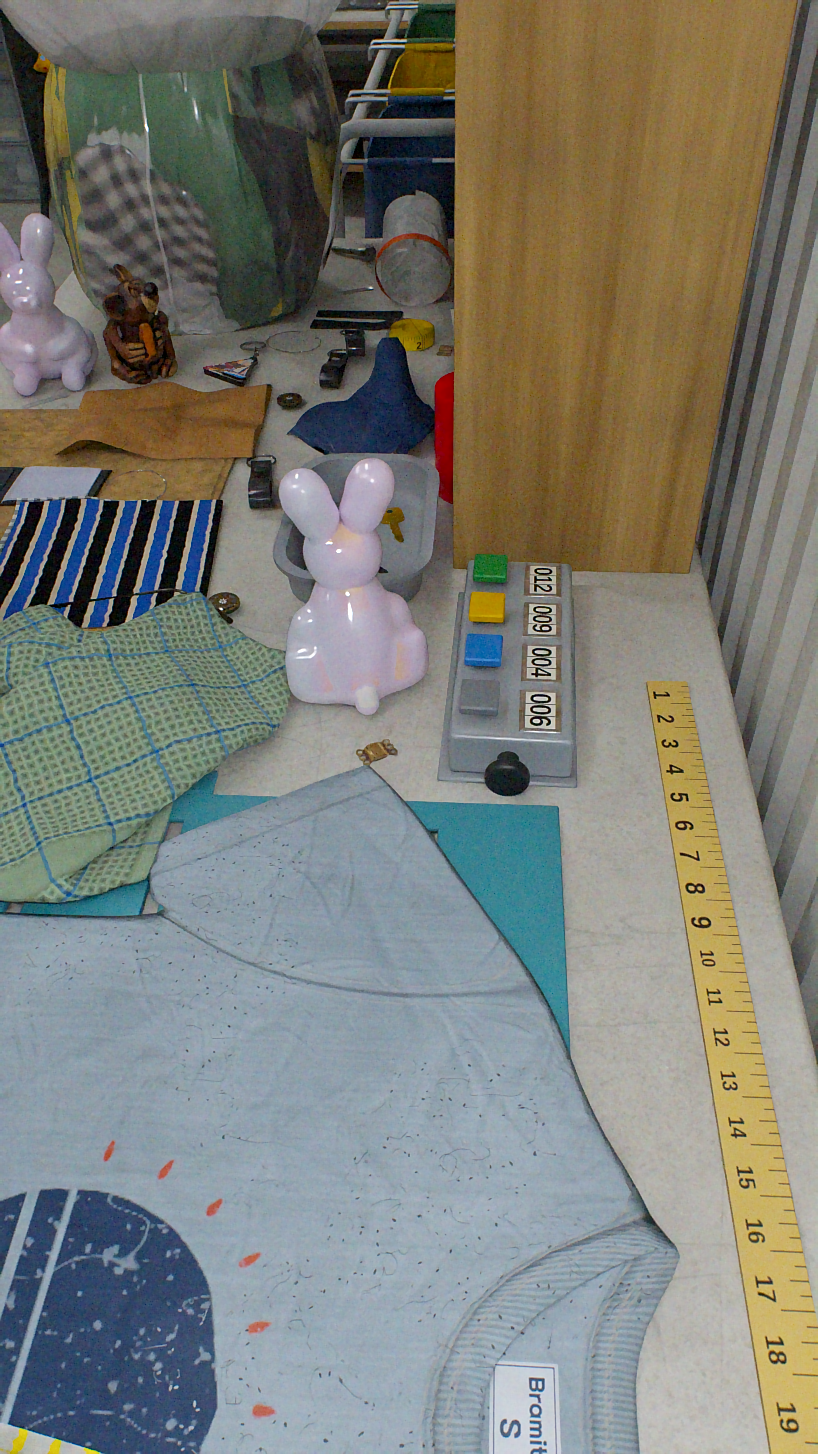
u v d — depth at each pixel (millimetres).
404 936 611
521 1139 523
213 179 1115
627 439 811
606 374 777
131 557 915
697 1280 488
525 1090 542
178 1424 437
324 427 1076
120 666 735
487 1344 456
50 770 687
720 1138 533
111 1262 484
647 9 622
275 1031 568
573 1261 481
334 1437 433
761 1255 491
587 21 628
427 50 2102
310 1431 434
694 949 615
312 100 1158
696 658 812
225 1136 526
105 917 629
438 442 952
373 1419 437
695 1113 546
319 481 686
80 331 1148
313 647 750
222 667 775
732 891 649
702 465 822
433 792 715
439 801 709
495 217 707
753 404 836
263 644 835
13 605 862
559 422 805
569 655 755
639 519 859
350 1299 470
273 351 1231
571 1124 529
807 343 725
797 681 696
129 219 1144
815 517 671
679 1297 483
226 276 1190
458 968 595
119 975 597
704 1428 445
